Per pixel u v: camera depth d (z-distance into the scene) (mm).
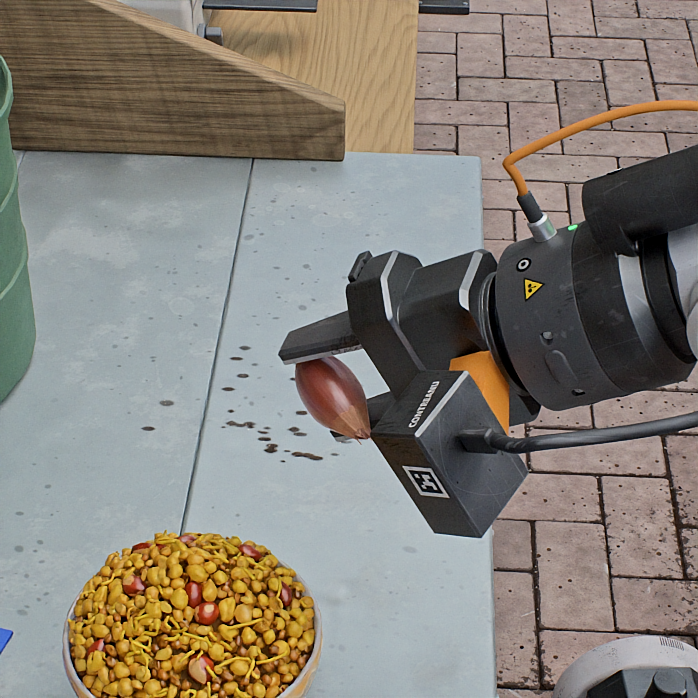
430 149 3135
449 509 727
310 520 1019
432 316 777
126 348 1161
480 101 3298
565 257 745
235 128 1361
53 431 1086
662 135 3185
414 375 801
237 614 819
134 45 1317
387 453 725
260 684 813
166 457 1066
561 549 2244
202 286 1225
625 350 731
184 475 1052
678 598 2171
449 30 3552
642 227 716
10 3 1300
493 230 2902
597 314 730
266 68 1341
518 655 2086
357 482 1048
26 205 1315
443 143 3150
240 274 1239
